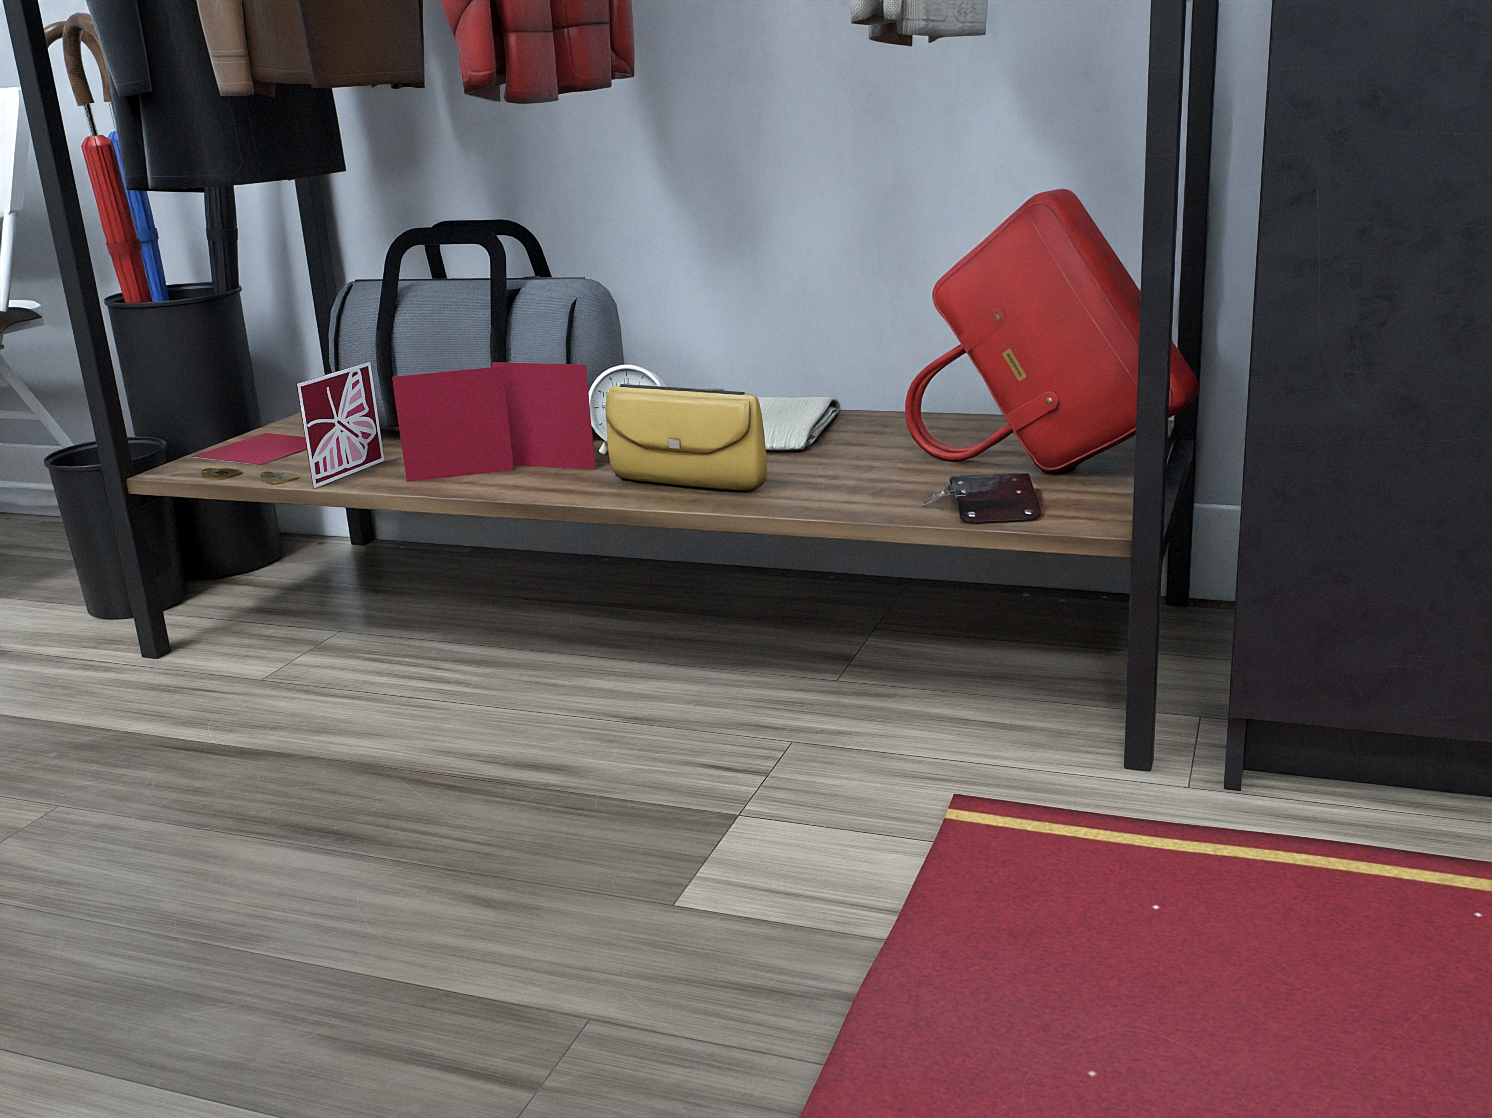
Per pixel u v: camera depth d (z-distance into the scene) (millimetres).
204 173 1886
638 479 1812
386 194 2316
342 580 2340
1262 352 1359
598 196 2189
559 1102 1130
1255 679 1466
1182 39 1333
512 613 2155
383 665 1992
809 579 2224
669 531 2324
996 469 1788
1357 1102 1074
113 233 2180
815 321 2135
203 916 1413
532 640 2049
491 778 1655
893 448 1909
